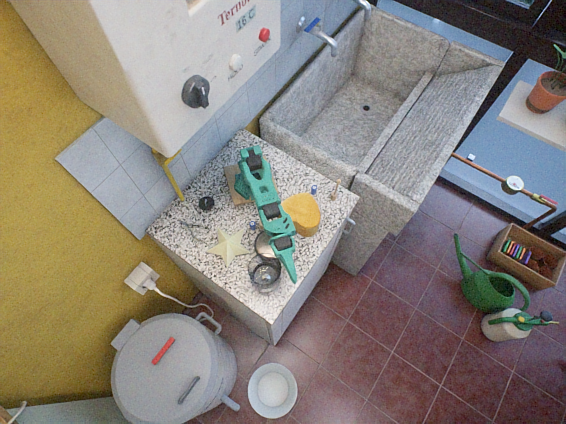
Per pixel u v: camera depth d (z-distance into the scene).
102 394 1.462
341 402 1.644
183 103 0.534
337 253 1.769
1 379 0.877
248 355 1.728
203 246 1.022
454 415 1.622
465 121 1.248
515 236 1.945
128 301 1.214
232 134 1.175
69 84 0.594
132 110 0.503
